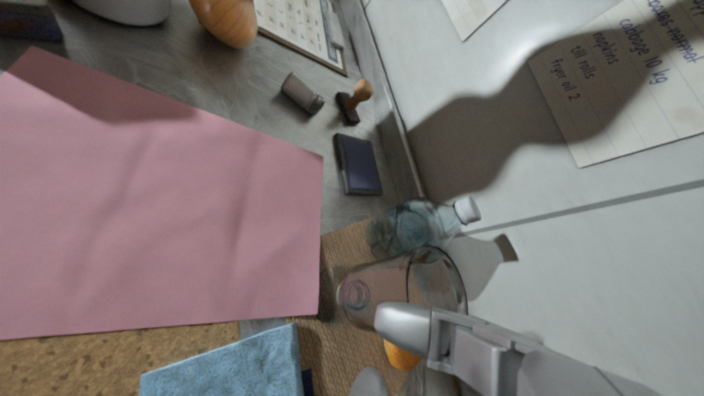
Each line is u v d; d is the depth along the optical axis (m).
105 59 0.208
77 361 0.142
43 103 0.172
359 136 0.406
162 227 0.190
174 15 0.266
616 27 0.219
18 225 0.145
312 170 0.312
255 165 0.263
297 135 0.318
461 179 0.346
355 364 0.251
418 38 0.399
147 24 0.234
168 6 0.241
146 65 0.228
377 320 0.126
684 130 0.192
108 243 0.167
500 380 0.083
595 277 0.237
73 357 0.141
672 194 0.199
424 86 0.393
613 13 0.221
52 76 0.182
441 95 0.368
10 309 0.133
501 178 0.304
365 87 0.354
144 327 0.164
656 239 0.206
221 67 0.281
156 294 0.173
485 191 0.320
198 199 0.213
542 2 0.265
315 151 0.329
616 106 0.221
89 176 0.173
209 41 0.283
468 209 0.238
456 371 0.099
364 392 0.082
